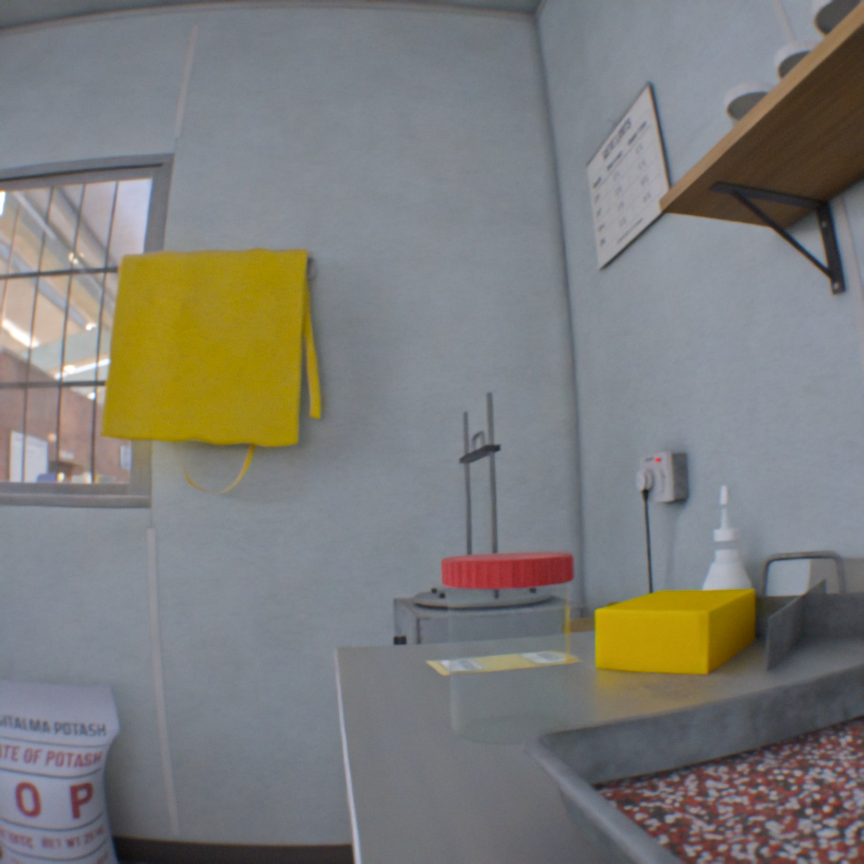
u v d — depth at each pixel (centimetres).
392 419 180.9
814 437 89.2
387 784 33.5
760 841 19.6
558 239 195.3
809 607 62.0
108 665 160.7
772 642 52.3
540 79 203.2
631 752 29.8
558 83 191.5
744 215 89.1
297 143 188.1
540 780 33.1
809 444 90.4
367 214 187.9
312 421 177.9
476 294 189.1
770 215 88.4
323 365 180.3
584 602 181.0
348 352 181.7
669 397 135.1
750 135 67.7
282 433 163.2
